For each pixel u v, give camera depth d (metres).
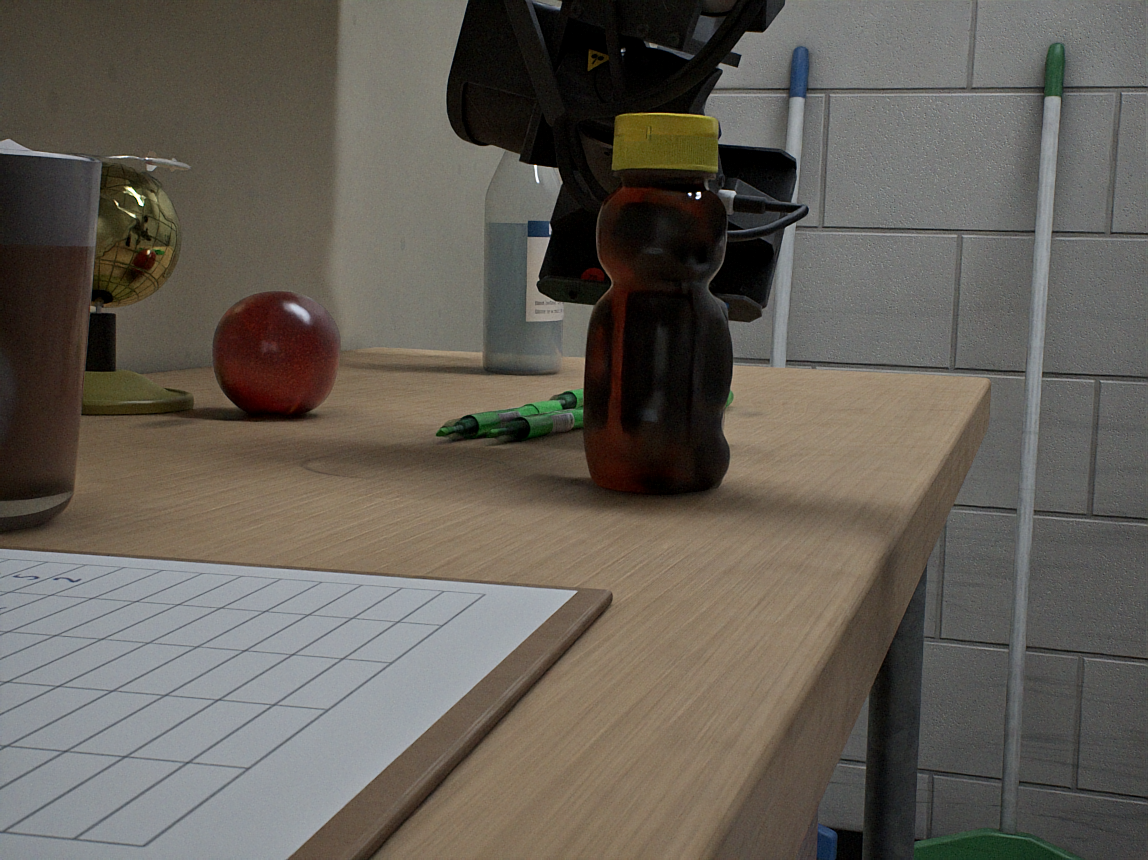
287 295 0.868
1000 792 2.471
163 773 0.274
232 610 0.395
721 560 0.504
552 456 0.745
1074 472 2.401
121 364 1.123
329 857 0.241
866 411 1.016
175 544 0.503
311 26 1.373
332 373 0.872
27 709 0.309
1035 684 2.443
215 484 0.628
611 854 0.256
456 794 0.281
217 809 0.258
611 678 0.360
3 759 0.280
